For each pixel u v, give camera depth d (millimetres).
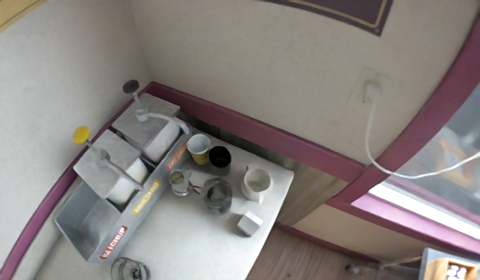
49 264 421
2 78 252
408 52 254
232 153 728
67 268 430
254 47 447
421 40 221
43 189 446
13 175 335
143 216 564
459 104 218
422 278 386
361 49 314
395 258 896
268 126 617
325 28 327
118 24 517
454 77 200
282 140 621
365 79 348
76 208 505
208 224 570
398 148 391
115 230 448
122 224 472
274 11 355
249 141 748
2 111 275
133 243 521
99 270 450
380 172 481
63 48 387
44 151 429
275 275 1142
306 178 731
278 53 427
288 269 1162
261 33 410
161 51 619
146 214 577
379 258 1015
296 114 536
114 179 431
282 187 640
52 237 462
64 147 499
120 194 470
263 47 435
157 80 761
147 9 501
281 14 353
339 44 334
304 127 555
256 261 1216
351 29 298
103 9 441
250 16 390
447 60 204
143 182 550
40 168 425
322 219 948
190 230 557
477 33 118
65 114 470
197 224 569
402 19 222
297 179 764
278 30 384
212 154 674
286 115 559
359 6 255
